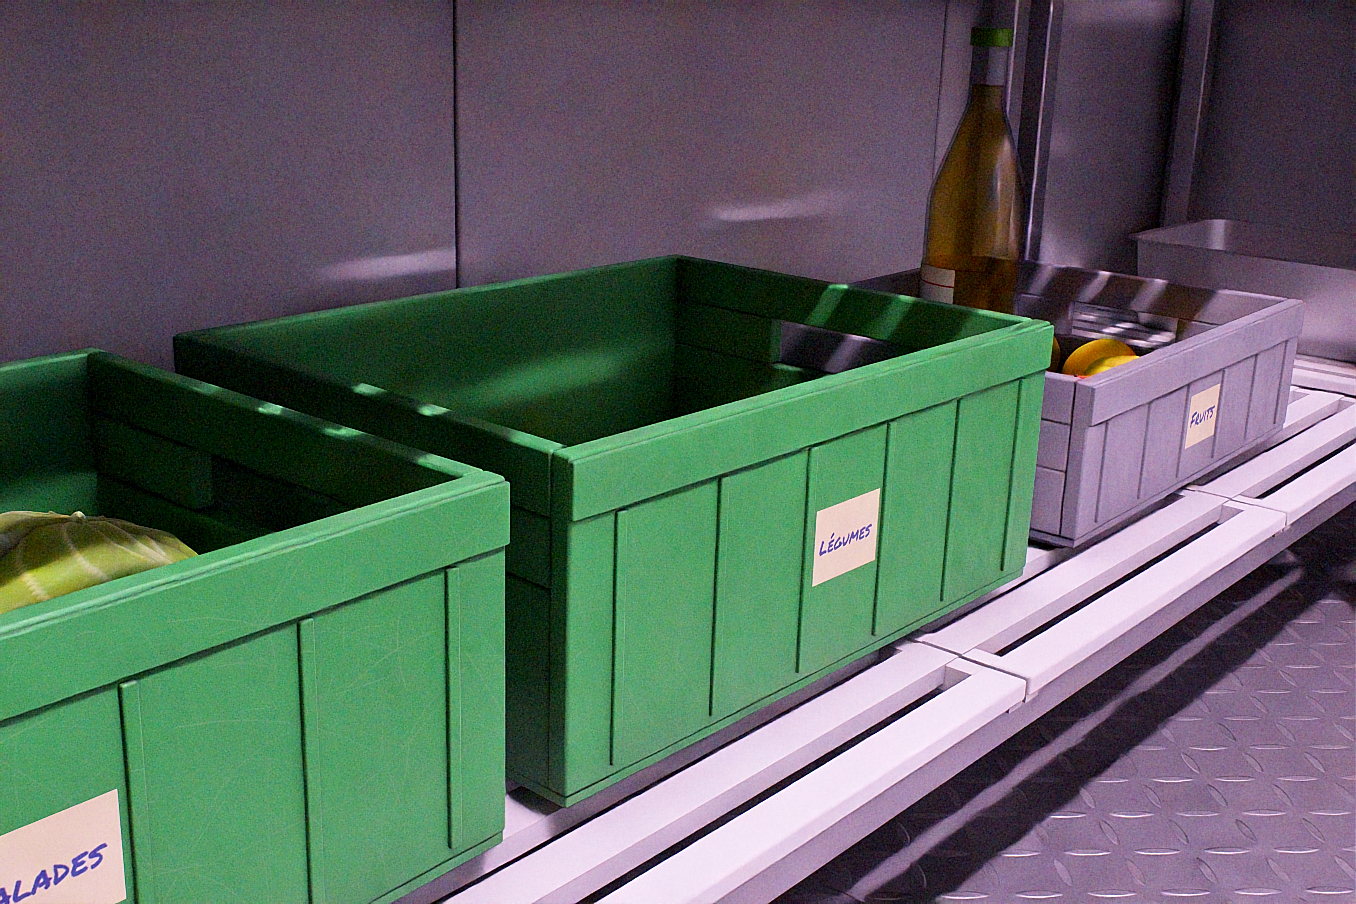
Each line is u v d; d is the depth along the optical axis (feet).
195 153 3.146
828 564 2.558
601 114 4.022
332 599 1.757
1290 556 5.437
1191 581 3.241
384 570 1.810
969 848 3.516
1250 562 3.552
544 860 2.109
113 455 2.504
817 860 2.302
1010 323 2.991
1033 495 3.318
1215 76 6.545
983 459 2.886
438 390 3.087
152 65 3.033
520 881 2.058
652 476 2.157
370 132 3.469
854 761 2.406
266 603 1.685
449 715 1.951
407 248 3.622
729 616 2.381
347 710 1.821
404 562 1.832
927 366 2.648
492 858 2.148
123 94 2.999
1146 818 3.669
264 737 1.731
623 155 4.119
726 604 2.368
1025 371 2.920
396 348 2.983
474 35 3.640
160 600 1.578
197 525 2.380
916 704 4.219
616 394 3.491
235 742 1.701
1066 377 3.225
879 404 2.560
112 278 3.064
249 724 1.711
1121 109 6.340
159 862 1.655
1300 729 4.143
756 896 2.190
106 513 2.557
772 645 2.488
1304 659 4.586
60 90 2.902
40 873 1.541
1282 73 6.361
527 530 2.121
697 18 4.229
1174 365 3.489
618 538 2.132
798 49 4.602
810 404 2.409
